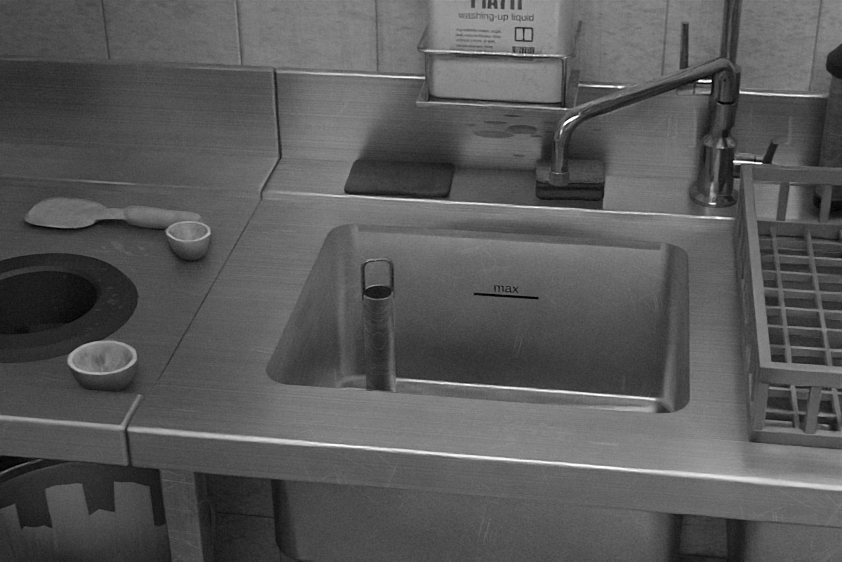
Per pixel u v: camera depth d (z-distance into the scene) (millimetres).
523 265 1951
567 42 1858
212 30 2052
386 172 2048
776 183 2019
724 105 1860
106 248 1906
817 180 1863
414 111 2051
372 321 1920
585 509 1632
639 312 1959
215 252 1892
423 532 1685
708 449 1477
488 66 1875
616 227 1941
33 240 1928
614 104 1717
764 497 1439
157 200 2029
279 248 1900
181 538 1628
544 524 1651
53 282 1845
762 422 1487
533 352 2017
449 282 1982
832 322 1921
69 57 2107
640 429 1533
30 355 1665
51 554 2160
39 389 1589
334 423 1525
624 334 1980
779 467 1449
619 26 1957
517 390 2047
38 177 2069
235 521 2501
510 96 1892
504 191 2009
